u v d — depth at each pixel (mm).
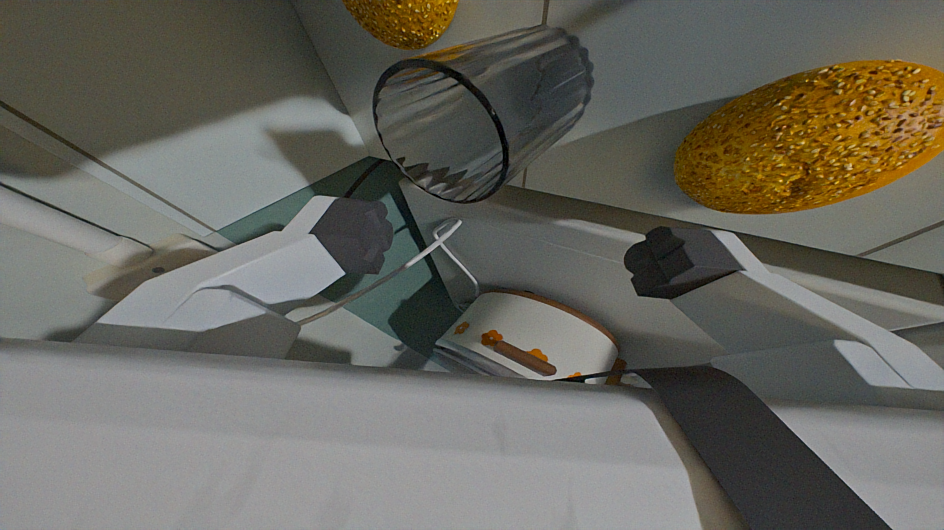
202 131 173
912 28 79
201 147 177
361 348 507
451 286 559
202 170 184
